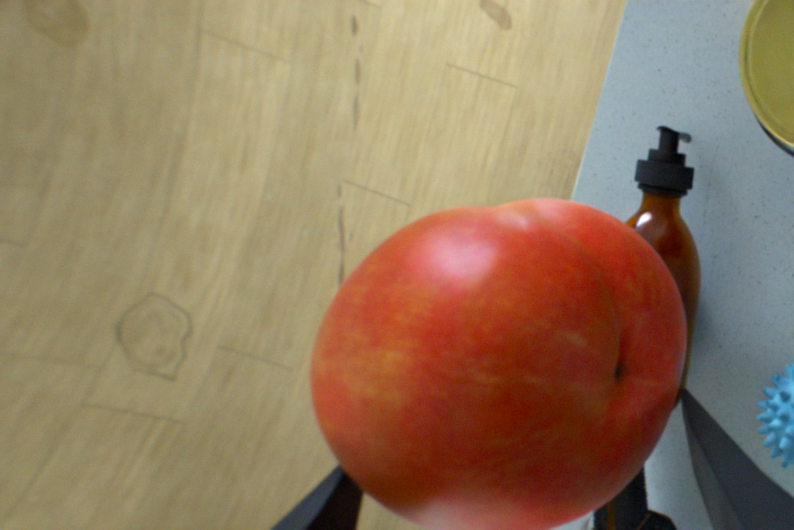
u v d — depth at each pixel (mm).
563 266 129
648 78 431
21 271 1682
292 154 1546
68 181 1649
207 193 1598
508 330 117
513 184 1425
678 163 384
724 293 430
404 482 119
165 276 1634
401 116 1476
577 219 147
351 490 148
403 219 1495
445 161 1459
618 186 441
